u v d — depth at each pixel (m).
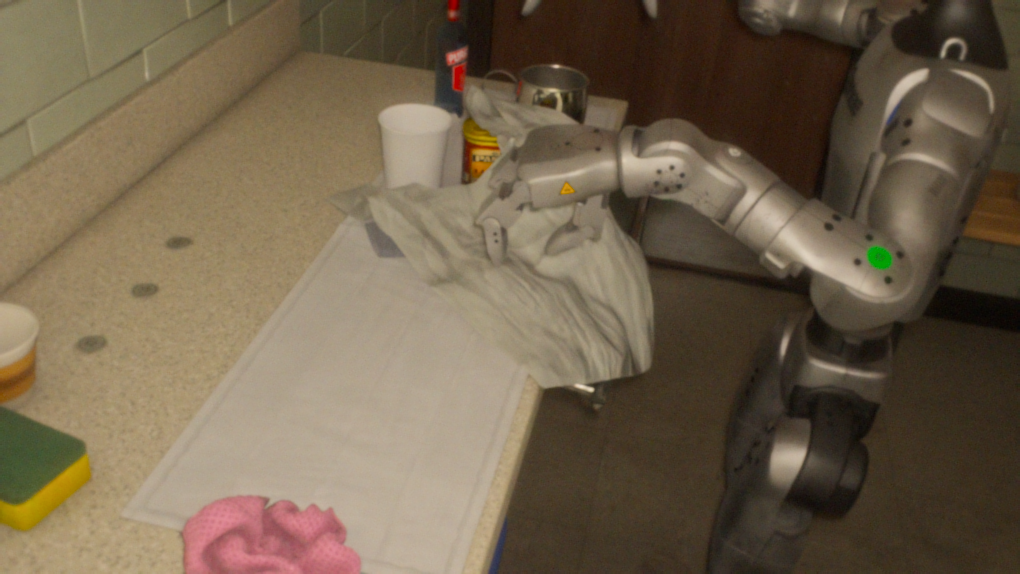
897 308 0.778
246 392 0.799
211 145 1.172
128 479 0.710
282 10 1.370
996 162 2.431
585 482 2.040
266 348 0.850
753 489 1.127
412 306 0.921
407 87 1.371
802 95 2.458
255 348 0.849
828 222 0.787
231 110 1.261
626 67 2.518
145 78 1.082
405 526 0.692
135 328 0.861
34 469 0.667
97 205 1.011
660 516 1.975
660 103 2.547
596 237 0.884
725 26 2.413
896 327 2.320
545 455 2.099
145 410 0.773
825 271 0.774
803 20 1.197
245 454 0.739
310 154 1.173
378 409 0.794
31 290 0.896
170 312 0.885
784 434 1.114
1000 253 2.546
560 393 2.278
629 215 2.726
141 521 0.678
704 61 2.468
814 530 1.976
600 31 2.486
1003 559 1.950
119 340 0.845
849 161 0.986
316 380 0.819
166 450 0.738
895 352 2.524
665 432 2.192
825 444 1.099
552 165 0.821
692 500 2.020
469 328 0.898
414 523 0.695
